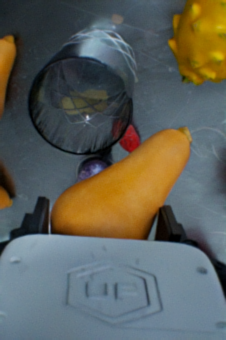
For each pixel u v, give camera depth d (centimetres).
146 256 16.9
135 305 13.9
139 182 24.3
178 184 52.4
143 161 25.0
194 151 49.5
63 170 52.4
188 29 34.9
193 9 33.9
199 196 53.2
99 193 23.6
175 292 14.7
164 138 25.7
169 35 41.7
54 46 43.2
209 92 45.1
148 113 47.1
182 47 36.2
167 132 26.0
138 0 39.9
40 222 21.3
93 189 23.9
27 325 12.3
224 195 52.9
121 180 24.3
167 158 25.1
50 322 12.5
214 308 14.2
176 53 37.6
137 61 43.7
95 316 12.9
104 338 12.0
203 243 57.9
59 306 13.3
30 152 51.2
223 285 19.2
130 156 25.8
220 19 32.9
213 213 54.7
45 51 43.6
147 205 24.2
